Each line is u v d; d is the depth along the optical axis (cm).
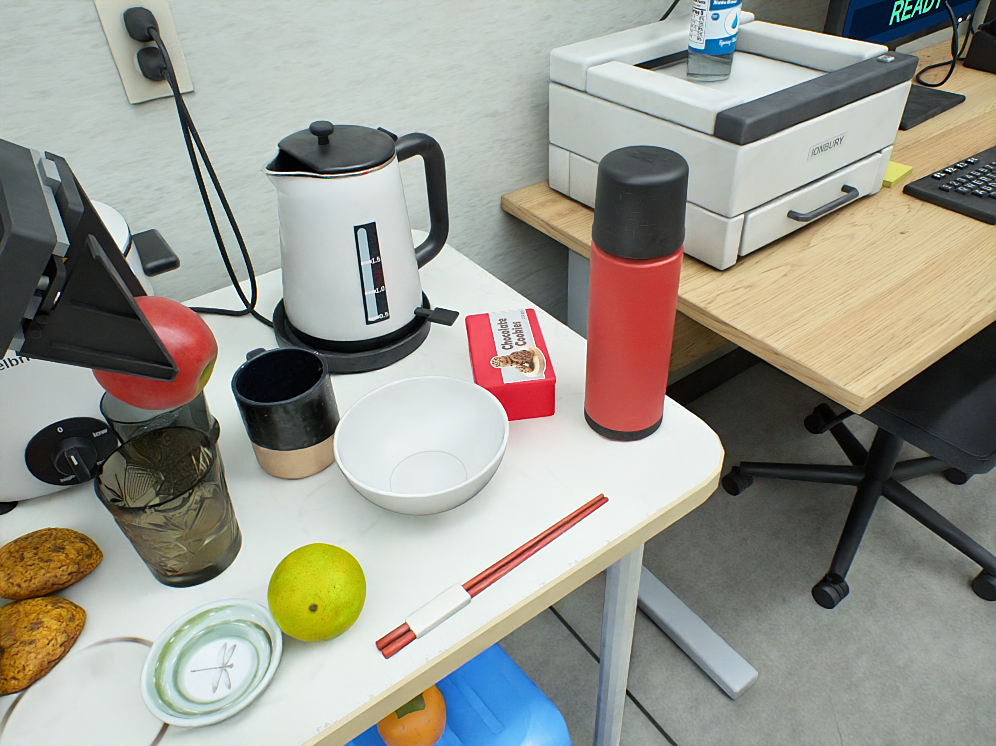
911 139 125.8
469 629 54.1
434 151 79.5
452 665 54.0
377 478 64.3
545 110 113.2
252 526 62.9
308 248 72.5
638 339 61.3
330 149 70.0
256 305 91.2
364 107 95.5
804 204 96.7
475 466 65.0
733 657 126.7
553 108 107.0
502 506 63.4
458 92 102.7
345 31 89.3
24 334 36.1
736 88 99.3
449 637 53.7
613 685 93.0
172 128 83.2
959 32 174.8
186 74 80.9
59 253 33.2
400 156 76.8
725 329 86.3
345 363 77.7
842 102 91.0
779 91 88.6
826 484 162.1
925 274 91.6
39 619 53.8
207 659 52.3
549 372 70.0
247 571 59.2
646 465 66.5
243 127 87.8
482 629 54.2
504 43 103.1
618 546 60.5
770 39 107.7
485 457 64.6
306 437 63.9
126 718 50.0
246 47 83.6
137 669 52.8
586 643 134.4
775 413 181.2
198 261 92.6
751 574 144.5
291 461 65.0
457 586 56.1
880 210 105.7
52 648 52.9
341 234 71.3
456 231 114.7
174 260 68.9
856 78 91.1
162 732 49.0
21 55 71.9
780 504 158.2
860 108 94.2
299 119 91.3
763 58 109.7
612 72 96.0
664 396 68.2
